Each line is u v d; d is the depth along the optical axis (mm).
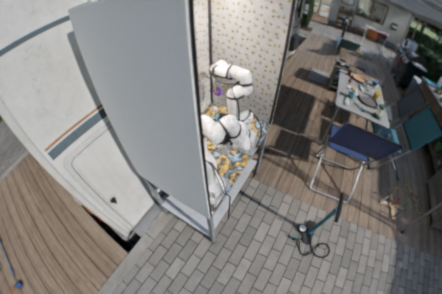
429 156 2313
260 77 1373
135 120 718
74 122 849
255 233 1689
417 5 1327
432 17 1481
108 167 1175
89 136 969
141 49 434
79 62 747
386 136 1933
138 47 434
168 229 1694
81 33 527
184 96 470
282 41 1106
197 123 522
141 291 1280
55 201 1765
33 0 411
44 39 541
